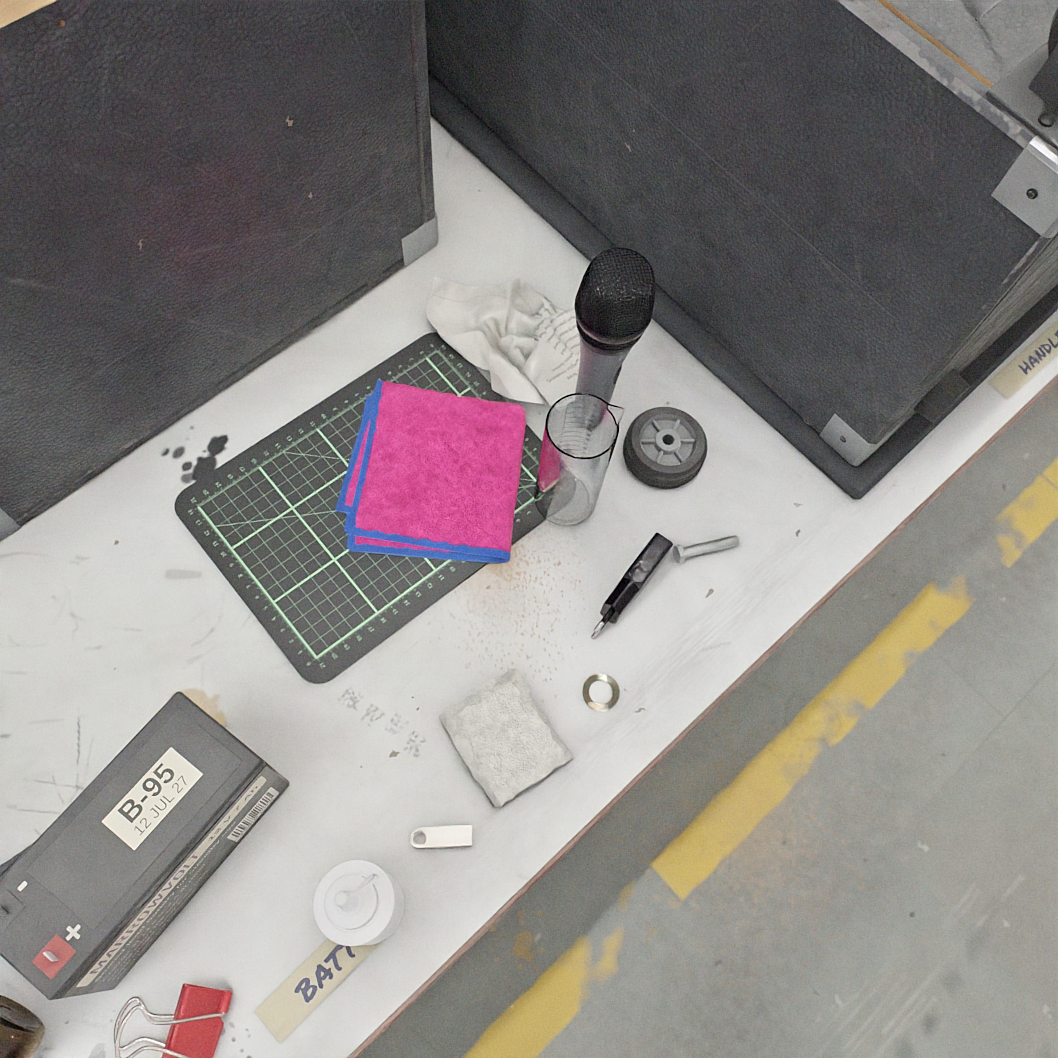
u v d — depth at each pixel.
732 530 0.735
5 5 0.439
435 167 0.836
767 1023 1.353
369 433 0.729
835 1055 1.344
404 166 0.701
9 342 0.565
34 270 0.540
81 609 0.681
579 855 1.413
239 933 0.615
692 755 1.475
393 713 0.669
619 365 0.668
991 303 0.556
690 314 0.782
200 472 0.723
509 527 0.708
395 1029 1.319
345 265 0.738
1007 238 0.519
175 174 0.560
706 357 0.776
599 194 0.774
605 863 1.412
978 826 1.467
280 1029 0.597
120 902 0.531
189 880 0.588
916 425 0.765
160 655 0.673
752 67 0.577
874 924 1.408
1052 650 1.575
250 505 0.712
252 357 0.740
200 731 0.564
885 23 0.499
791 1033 1.350
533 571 0.713
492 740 0.646
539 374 0.742
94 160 0.515
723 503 0.743
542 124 0.774
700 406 0.772
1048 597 1.607
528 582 0.710
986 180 0.507
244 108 0.560
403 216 0.744
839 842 1.445
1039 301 0.814
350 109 0.621
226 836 0.596
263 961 0.610
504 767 0.640
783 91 0.571
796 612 0.716
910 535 1.630
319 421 0.740
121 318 0.614
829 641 1.554
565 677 0.686
